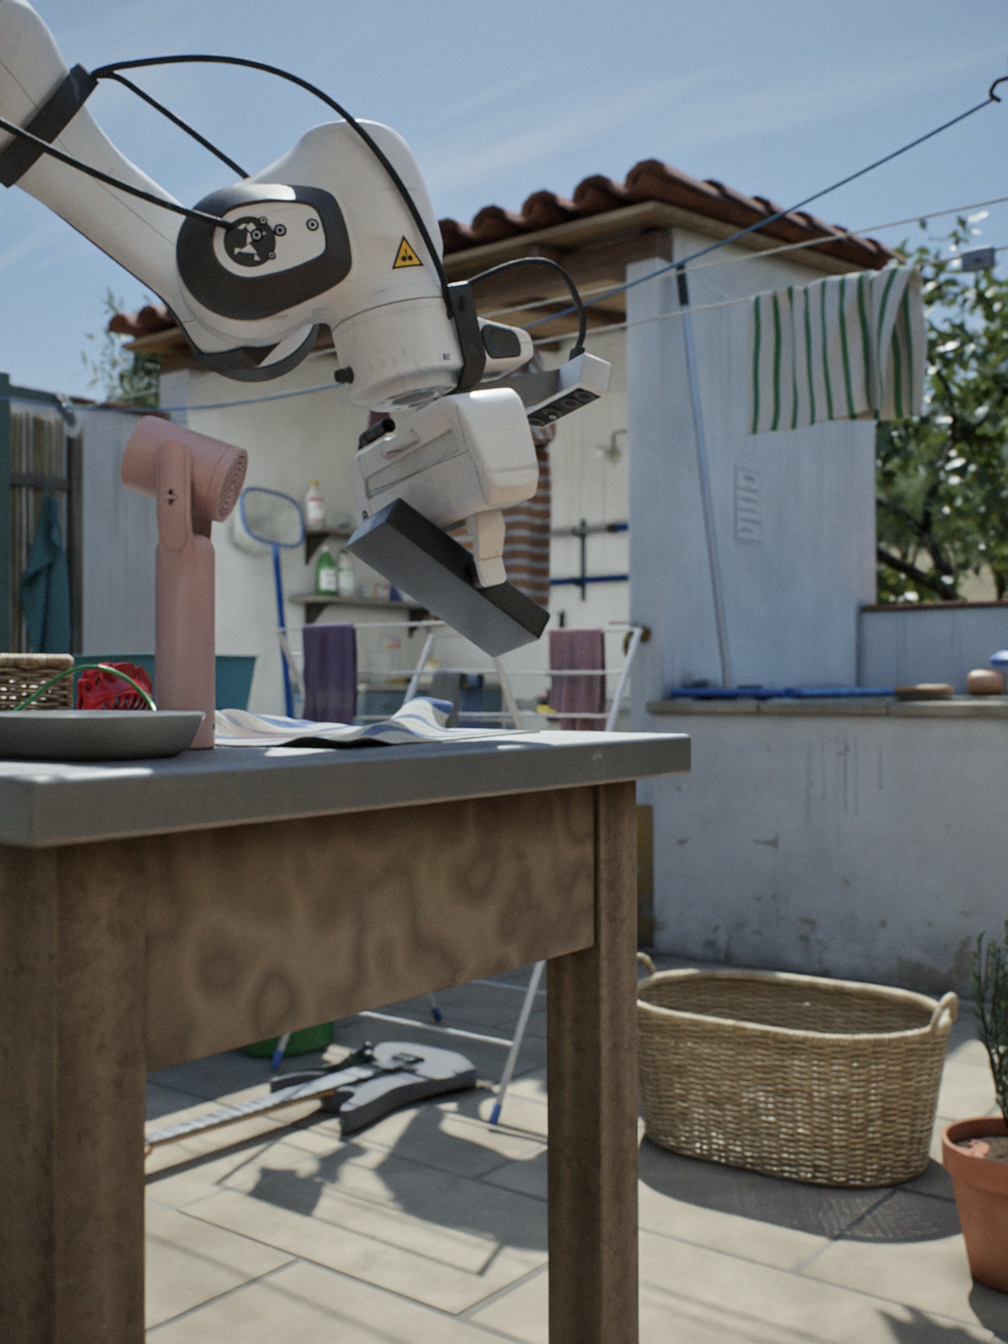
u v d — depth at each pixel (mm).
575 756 860
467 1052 3055
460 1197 2193
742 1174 2289
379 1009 3468
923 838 3647
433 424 837
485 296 4730
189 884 655
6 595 4082
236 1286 1873
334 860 734
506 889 857
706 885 4065
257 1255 1971
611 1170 942
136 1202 621
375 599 6483
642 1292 1849
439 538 860
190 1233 2052
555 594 6498
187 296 851
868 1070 2187
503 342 900
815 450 5224
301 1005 713
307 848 718
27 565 4154
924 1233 2040
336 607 6463
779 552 4960
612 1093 944
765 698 4204
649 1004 2625
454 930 815
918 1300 1819
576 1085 947
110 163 924
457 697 2648
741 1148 2304
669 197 4279
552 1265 959
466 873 825
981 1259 1856
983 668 5207
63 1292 590
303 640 2848
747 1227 2068
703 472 4228
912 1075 2211
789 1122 2243
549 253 4489
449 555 862
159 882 640
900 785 3688
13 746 674
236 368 926
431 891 799
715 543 4211
